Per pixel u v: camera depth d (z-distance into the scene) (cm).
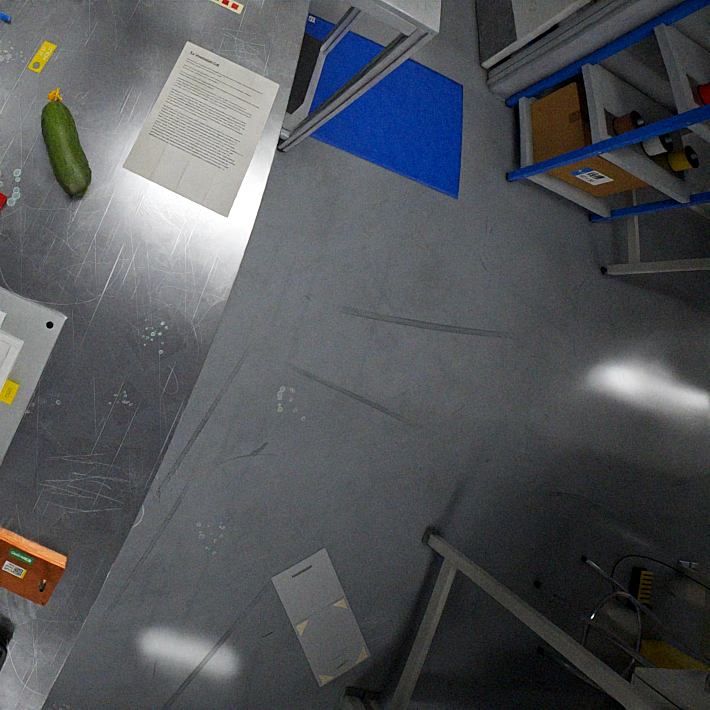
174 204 55.6
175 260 52.8
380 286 128.7
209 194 56.2
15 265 52.1
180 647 81.2
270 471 105.7
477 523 92.1
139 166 57.5
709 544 72.9
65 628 33.3
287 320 125.1
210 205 55.6
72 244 53.4
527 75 140.7
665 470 89.0
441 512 95.3
